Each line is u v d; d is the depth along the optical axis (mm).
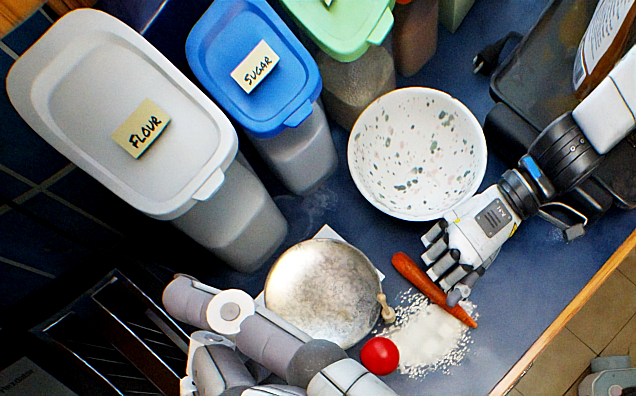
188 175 448
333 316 662
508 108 617
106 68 450
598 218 633
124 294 497
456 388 669
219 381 137
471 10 698
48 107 446
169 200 442
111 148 447
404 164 681
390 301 672
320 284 664
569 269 684
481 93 693
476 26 697
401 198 678
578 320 1615
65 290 468
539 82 631
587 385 1431
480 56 670
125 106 448
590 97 472
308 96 504
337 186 678
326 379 135
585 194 614
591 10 637
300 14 508
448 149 664
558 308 680
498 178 687
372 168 649
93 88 449
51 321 465
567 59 634
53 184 562
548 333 678
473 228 536
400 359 668
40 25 497
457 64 694
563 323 680
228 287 664
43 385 629
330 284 664
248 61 501
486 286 678
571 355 1607
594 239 688
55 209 578
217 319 144
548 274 682
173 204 442
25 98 442
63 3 491
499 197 535
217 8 504
